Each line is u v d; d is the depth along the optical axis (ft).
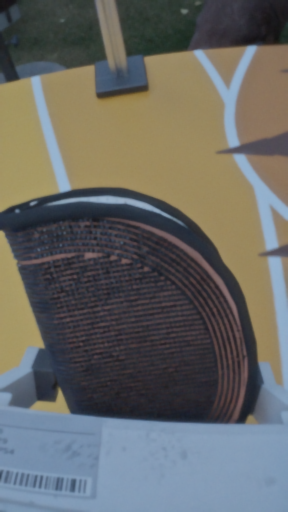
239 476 0.357
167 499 0.332
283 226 1.179
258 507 0.321
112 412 0.508
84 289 0.461
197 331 0.481
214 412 0.508
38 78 1.642
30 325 1.125
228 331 0.476
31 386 0.536
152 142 1.385
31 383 0.534
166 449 0.388
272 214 1.202
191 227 0.543
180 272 0.456
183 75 1.539
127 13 6.092
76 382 0.495
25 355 0.556
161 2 6.078
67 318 0.471
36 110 1.540
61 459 0.366
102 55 5.505
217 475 0.358
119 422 0.421
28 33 6.088
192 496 0.336
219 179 1.282
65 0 6.594
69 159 1.393
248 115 1.401
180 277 0.462
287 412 0.471
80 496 0.328
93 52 5.551
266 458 0.376
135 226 0.439
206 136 1.373
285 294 1.082
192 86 1.502
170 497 0.334
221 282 0.456
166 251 0.452
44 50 5.764
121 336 0.482
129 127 1.432
